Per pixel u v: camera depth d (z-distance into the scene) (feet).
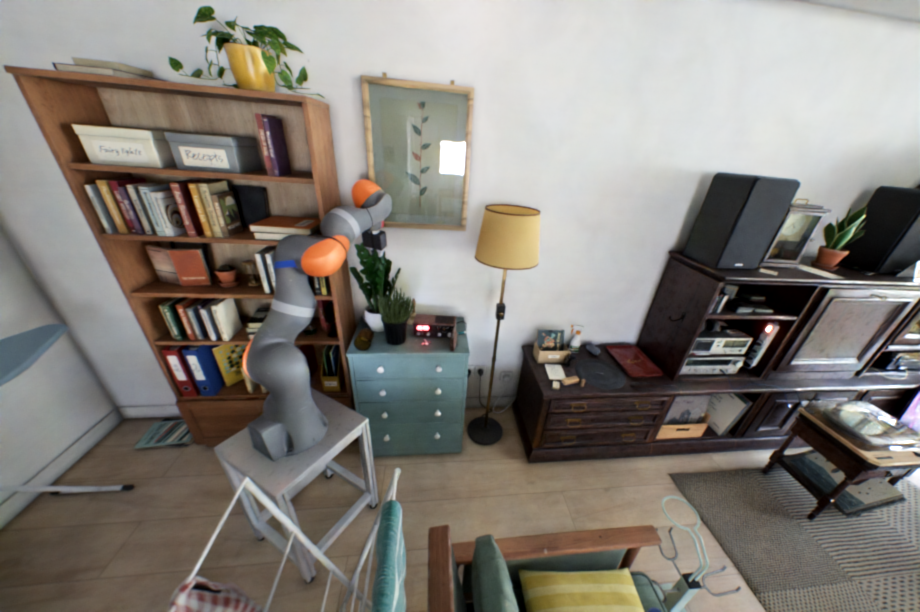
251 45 4.075
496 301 6.717
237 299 5.965
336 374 6.165
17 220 5.000
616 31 4.732
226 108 4.578
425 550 5.192
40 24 4.010
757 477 6.886
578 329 6.932
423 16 4.399
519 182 5.609
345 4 4.249
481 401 8.017
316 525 5.398
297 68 4.509
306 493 5.861
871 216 6.235
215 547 5.007
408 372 5.663
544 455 6.731
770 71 5.229
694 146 5.663
